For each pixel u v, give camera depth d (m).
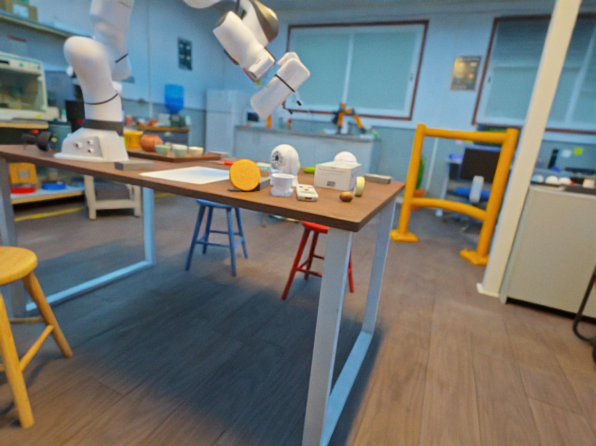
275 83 0.983
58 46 3.416
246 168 0.849
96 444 0.925
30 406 1.022
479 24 4.158
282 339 1.466
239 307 1.689
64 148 1.123
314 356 0.825
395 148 4.884
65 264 1.970
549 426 1.139
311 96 5.311
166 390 1.131
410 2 4.394
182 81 5.003
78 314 1.502
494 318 1.833
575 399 1.278
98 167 1.008
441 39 4.360
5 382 1.100
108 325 1.445
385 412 1.129
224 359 1.306
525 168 1.916
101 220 2.830
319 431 0.868
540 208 1.834
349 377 1.235
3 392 1.062
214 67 5.576
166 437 0.965
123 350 1.302
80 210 3.053
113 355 1.270
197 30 5.079
